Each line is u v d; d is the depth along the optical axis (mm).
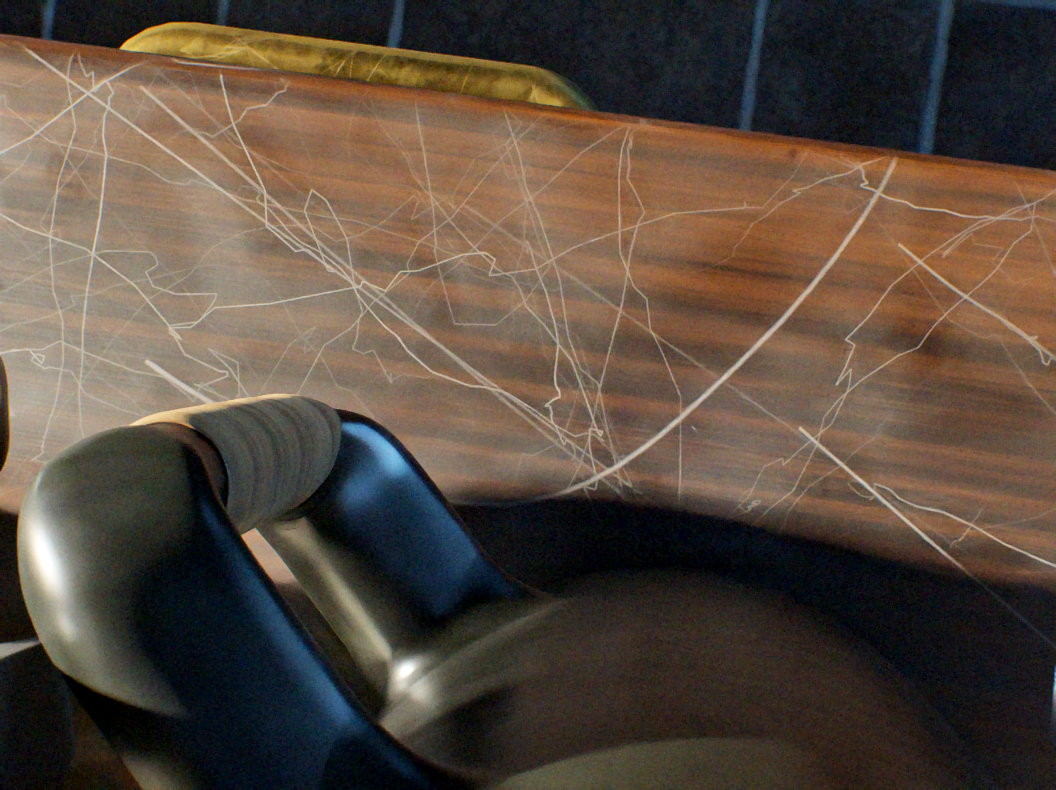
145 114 189
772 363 184
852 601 185
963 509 184
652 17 1049
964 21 1032
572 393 187
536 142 185
